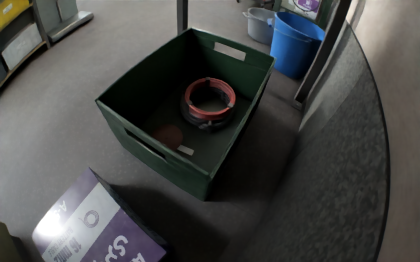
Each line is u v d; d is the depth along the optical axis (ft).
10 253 0.431
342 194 0.494
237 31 3.304
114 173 1.562
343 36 1.296
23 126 1.727
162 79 1.837
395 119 0.335
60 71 2.462
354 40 0.932
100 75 2.365
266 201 1.495
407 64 0.271
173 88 2.141
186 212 1.419
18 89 2.211
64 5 3.446
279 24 2.080
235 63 1.884
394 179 0.251
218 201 1.491
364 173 0.413
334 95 1.134
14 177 1.249
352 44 0.970
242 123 1.099
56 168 1.484
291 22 2.455
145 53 2.688
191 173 1.011
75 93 2.142
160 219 1.362
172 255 1.181
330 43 1.433
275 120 2.041
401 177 0.220
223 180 1.608
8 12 1.271
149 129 1.854
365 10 0.748
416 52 0.197
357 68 0.789
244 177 1.631
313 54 2.084
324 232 0.457
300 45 2.012
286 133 1.943
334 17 1.202
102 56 2.664
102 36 3.130
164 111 2.000
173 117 1.959
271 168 1.691
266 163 1.722
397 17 0.297
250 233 1.321
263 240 0.994
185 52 1.976
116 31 3.230
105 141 1.752
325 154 0.872
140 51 2.724
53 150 1.602
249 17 2.760
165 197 1.483
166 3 4.287
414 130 0.211
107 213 0.973
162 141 1.661
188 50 2.011
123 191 1.471
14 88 2.236
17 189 1.176
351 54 0.958
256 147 1.823
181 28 2.541
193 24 3.380
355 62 0.844
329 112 1.117
